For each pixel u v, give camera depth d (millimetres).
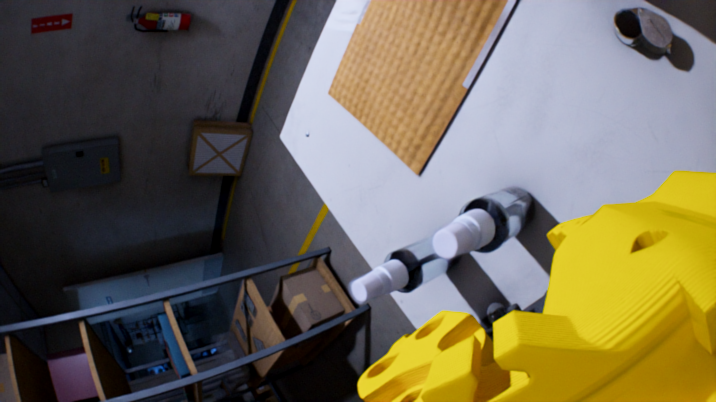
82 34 1172
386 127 322
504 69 227
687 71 114
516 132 230
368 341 1824
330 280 1832
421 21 263
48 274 2073
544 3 186
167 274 3112
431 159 295
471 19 230
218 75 2084
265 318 1489
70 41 1139
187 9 1550
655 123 144
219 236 3526
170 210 2749
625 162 168
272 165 2335
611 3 145
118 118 1766
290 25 1952
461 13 233
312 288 1798
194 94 2072
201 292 3836
